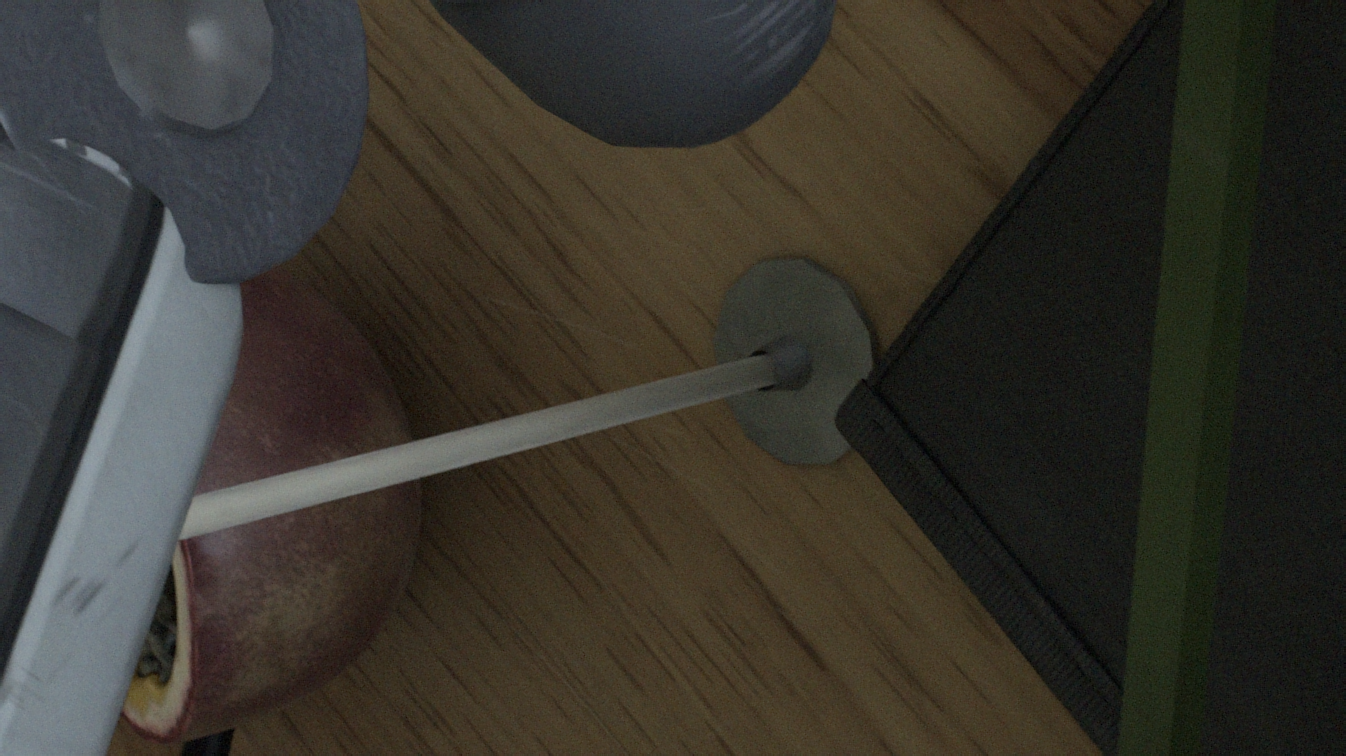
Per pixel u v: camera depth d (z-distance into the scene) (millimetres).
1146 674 205
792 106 266
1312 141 215
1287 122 216
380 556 290
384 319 315
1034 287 236
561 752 307
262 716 296
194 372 82
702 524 285
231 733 336
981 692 262
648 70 108
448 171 303
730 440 280
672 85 109
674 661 292
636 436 290
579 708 304
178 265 81
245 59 84
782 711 282
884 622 270
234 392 282
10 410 75
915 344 247
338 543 284
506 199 297
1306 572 222
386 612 298
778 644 280
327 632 287
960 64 251
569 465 298
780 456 274
